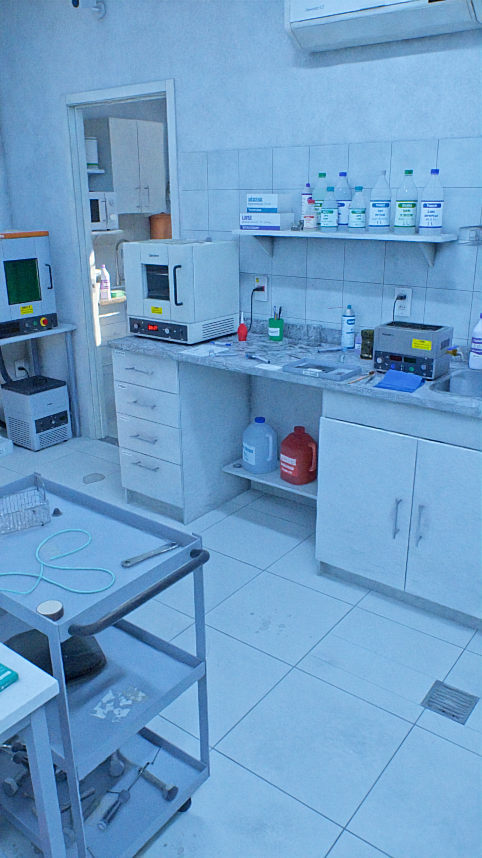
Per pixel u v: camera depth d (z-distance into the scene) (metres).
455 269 2.684
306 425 3.372
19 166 4.179
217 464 3.420
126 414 3.327
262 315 3.336
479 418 2.230
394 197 2.755
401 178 2.714
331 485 2.664
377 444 2.480
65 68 3.703
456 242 2.651
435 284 2.752
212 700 2.165
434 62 2.521
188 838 1.697
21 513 1.653
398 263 2.824
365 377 2.545
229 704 2.147
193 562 1.387
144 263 3.109
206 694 1.634
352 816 1.756
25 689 1.094
